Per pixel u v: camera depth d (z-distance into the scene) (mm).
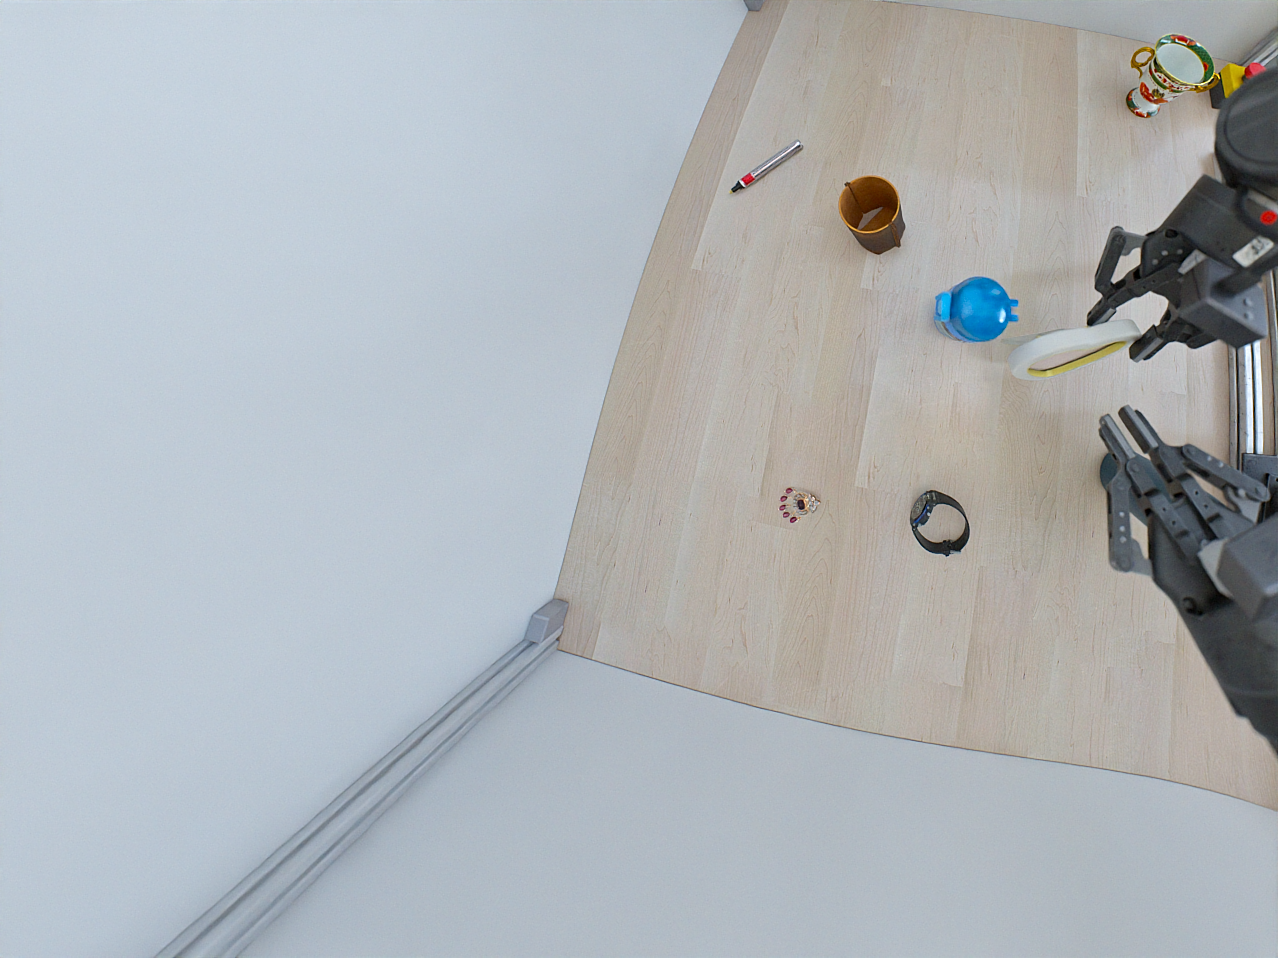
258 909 230
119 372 164
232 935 226
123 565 176
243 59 171
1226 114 162
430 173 236
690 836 253
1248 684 136
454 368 267
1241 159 157
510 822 254
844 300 481
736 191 523
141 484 173
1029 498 416
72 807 190
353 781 257
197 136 166
